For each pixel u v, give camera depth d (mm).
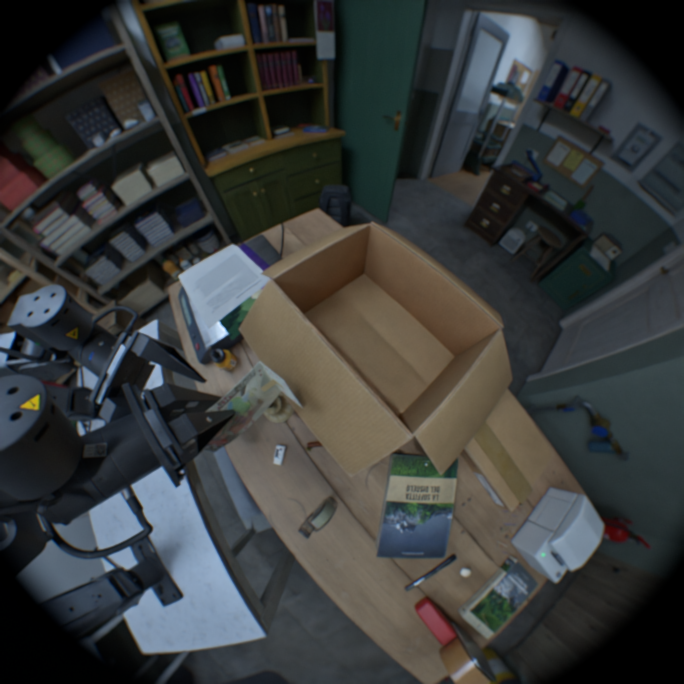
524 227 1786
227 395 241
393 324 546
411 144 2222
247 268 545
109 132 579
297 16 622
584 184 1036
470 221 1941
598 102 525
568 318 1422
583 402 724
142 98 564
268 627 221
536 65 1522
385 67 835
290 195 1575
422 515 328
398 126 1130
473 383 308
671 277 517
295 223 734
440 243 1897
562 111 728
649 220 727
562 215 1122
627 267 957
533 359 1378
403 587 282
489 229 1810
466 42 928
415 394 468
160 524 291
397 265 472
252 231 1648
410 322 548
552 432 1042
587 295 1299
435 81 1381
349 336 531
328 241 447
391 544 304
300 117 1337
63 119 402
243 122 1139
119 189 771
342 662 522
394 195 2276
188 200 1281
